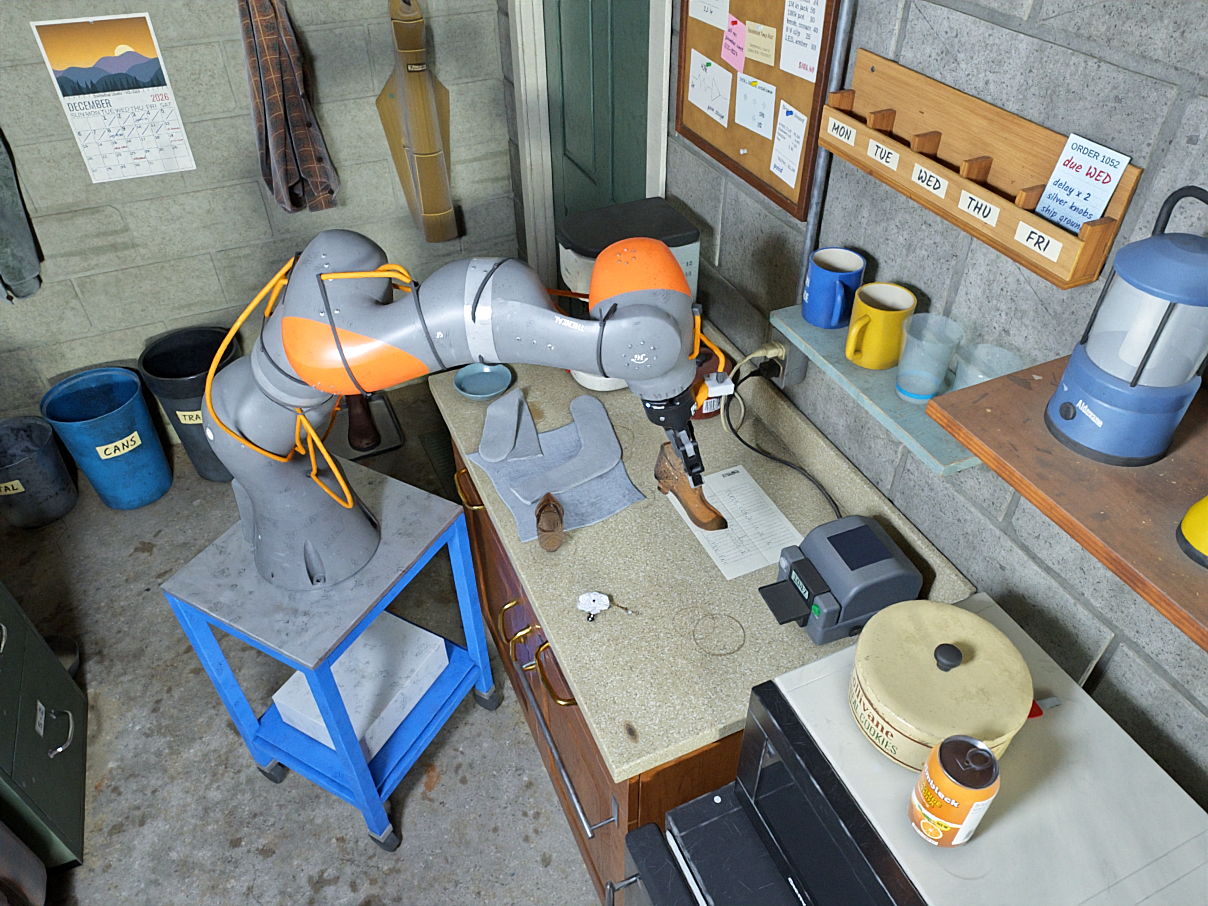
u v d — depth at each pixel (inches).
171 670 91.62
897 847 33.73
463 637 94.69
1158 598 26.22
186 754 84.13
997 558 47.98
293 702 74.21
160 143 96.85
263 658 92.73
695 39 61.66
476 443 65.57
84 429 100.44
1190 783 39.98
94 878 75.13
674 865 43.78
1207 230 32.35
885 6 44.47
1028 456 30.88
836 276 47.90
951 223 41.57
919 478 52.51
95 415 110.03
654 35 66.86
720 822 45.26
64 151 93.70
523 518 59.27
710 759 50.02
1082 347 30.38
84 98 91.31
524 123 103.17
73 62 89.03
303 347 41.04
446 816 79.19
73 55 88.67
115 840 77.68
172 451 119.29
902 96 44.66
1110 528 28.11
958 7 40.43
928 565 52.69
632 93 80.48
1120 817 34.59
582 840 70.40
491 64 107.00
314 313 40.98
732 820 45.34
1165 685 39.82
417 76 99.02
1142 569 26.75
